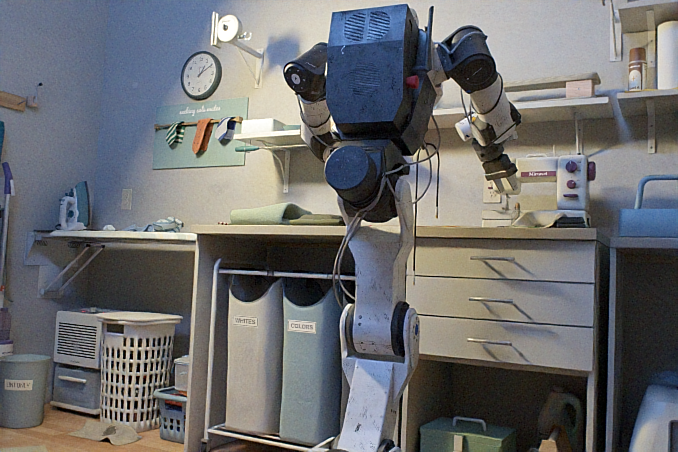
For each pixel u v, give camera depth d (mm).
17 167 3195
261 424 2509
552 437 2002
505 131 1820
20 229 3213
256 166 3120
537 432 2282
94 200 3621
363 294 1659
